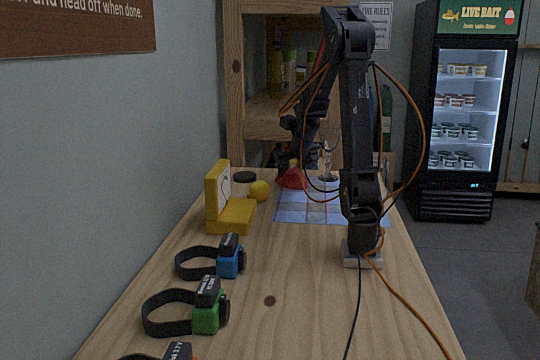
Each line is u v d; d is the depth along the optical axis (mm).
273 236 861
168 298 636
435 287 2272
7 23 421
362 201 740
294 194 1096
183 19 975
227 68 1293
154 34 797
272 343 556
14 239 445
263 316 610
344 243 794
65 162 532
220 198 871
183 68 985
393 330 585
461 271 2435
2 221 427
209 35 1209
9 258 439
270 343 556
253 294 663
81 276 576
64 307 538
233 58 1284
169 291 634
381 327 591
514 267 2489
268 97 1855
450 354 542
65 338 542
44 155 490
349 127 737
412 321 605
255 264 752
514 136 3500
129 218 720
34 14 461
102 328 580
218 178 848
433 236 2872
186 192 1033
